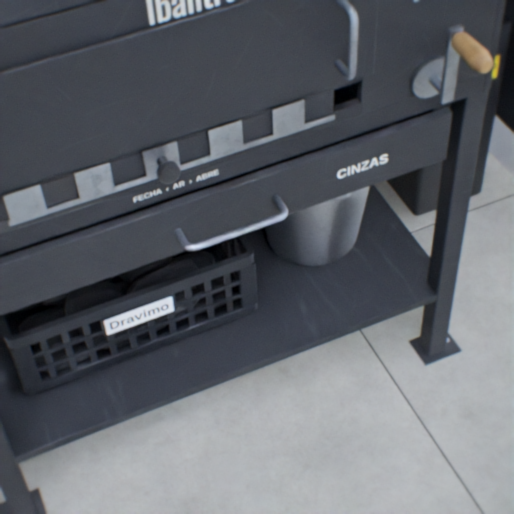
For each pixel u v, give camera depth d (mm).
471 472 1679
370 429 1743
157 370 1628
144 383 1612
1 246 1227
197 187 1294
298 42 1189
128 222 1270
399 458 1703
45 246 1249
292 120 1275
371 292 1715
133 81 1129
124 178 1232
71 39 1070
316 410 1773
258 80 1203
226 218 1338
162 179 1210
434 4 1248
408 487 1666
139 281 1643
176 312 1619
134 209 1275
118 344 1634
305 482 1681
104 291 1618
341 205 1634
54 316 1649
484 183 2130
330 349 1860
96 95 1121
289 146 1312
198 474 1700
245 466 1706
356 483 1675
